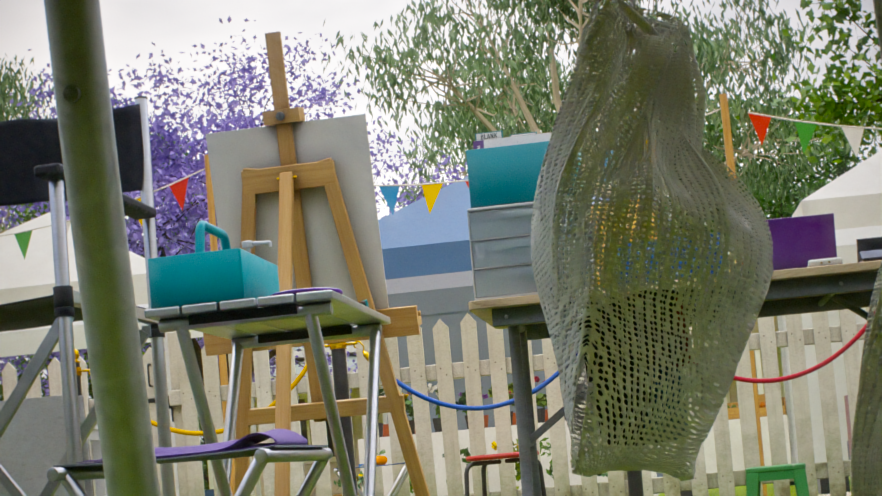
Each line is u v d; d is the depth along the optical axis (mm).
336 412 2507
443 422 6593
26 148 2898
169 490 2840
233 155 3620
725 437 6425
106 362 732
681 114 706
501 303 3072
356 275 3599
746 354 6427
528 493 3186
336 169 3597
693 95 727
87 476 2086
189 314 2423
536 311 3095
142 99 2879
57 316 2407
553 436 6526
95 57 706
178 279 2428
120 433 740
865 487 683
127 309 733
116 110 2876
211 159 3628
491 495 6571
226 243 2612
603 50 711
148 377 6805
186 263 2427
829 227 3183
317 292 2380
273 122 3567
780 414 6397
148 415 750
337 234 3624
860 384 700
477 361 6583
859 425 696
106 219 719
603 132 682
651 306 653
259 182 3587
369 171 3589
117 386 735
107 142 716
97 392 739
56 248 2415
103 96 712
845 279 3012
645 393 696
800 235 3193
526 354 3387
